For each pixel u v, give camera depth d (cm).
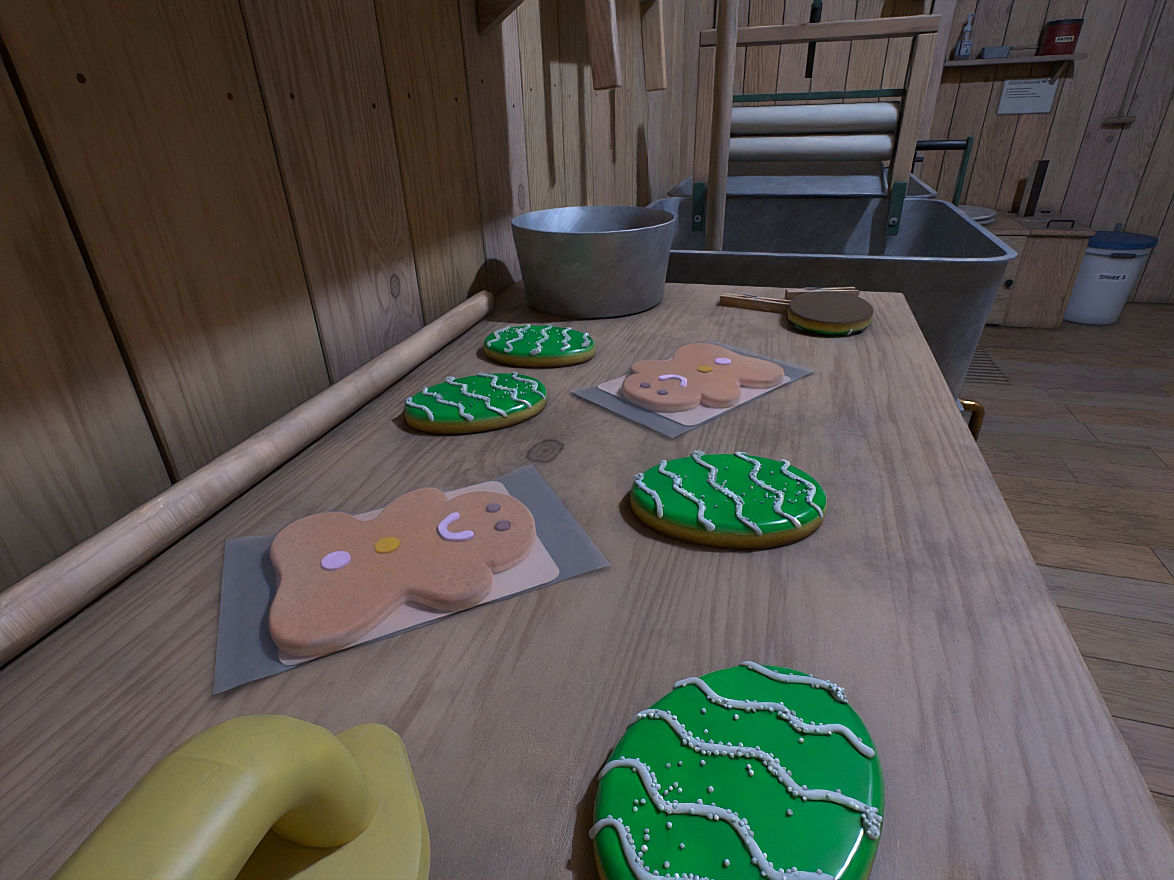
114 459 32.8
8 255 27.6
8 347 27.9
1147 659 122.8
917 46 104.5
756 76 211.5
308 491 36.1
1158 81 283.2
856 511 33.0
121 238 31.9
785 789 18.5
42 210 28.6
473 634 26.0
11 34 26.9
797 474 33.8
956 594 27.4
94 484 32.0
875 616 26.3
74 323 30.3
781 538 30.3
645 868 16.6
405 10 52.0
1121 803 19.3
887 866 17.9
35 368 29.0
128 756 21.6
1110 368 248.2
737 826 17.5
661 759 19.4
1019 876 17.6
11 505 28.7
